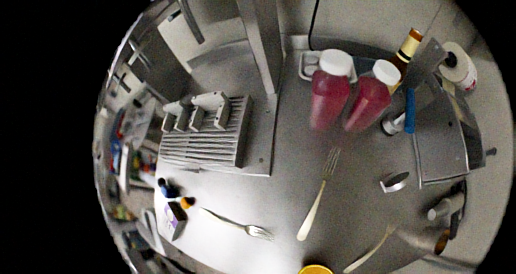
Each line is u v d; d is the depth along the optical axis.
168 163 0.258
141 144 0.255
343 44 0.330
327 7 0.235
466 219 0.177
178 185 0.243
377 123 0.292
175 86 0.272
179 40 0.231
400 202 0.240
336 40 0.319
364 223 0.230
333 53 0.135
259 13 0.115
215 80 0.320
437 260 0.235
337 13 0.252
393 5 0.157
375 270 0.192
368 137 0.282
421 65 0.201
